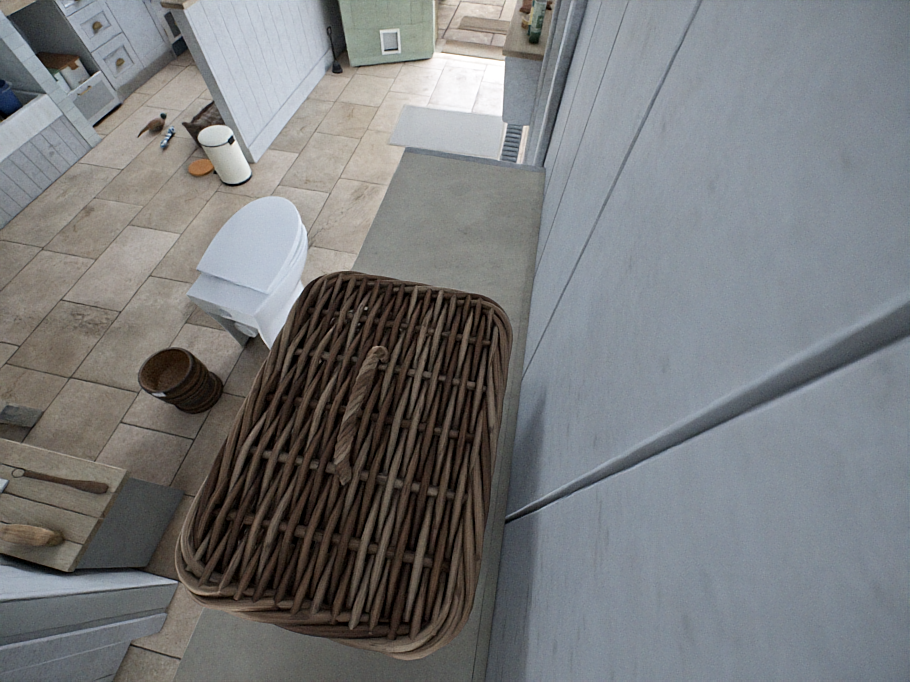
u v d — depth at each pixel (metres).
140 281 2.493
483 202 0.584
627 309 0.151
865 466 0.051
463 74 4.021
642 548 0.105
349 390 0.272
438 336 0.295
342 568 0.231
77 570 1.419
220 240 1.939
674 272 0.117
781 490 0.064
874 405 0.051
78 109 3.170
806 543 0.057
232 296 1.854
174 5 2.205
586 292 0.220
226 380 2.159
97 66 3.262
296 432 0.256
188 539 0.221
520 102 1.662
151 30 3.655
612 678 0.107
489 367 0.289
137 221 2.771
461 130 3.478
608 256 0.190
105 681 1.439
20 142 2.695
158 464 1.912
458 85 3.900
